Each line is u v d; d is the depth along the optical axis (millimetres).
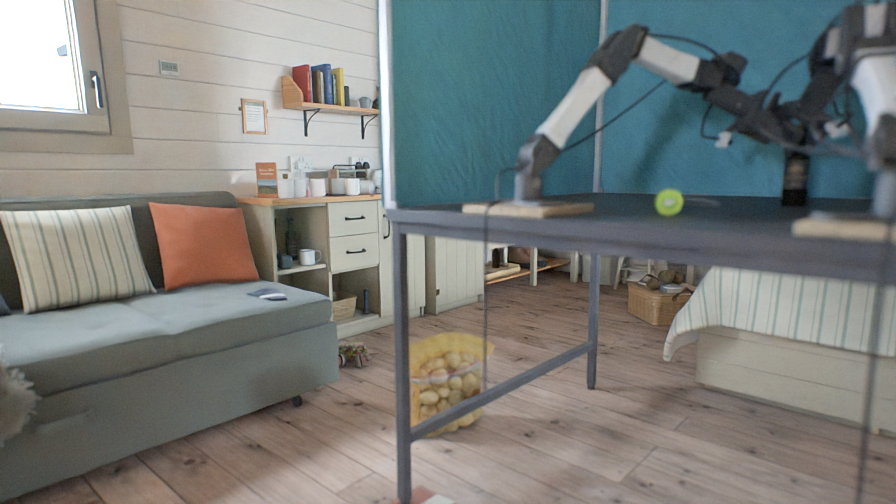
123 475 1718
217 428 2011
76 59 2305
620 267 4176
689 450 1837
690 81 1293
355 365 2583
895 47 940
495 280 4011
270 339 2034
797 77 1746
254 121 2912
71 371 1572
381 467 1736
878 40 958
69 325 1791
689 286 3441
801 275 810
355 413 2116
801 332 2015
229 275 2423
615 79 1227
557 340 2991
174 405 1798
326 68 3033
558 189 2042
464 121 1605
